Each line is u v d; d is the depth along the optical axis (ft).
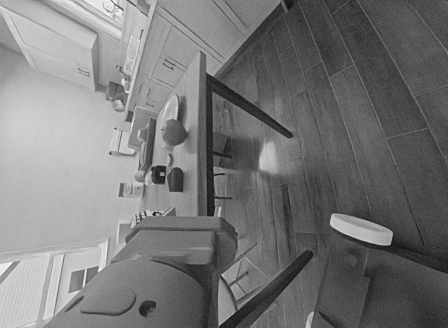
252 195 3.583
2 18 4.335
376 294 1.373
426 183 1.526
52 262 5.068
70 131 6.198
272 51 3.706
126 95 6.543
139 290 0.187
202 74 1.249
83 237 5.727
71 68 5.427
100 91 7.410
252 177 3.669
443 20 1.547
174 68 4.993
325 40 2.658
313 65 2.795
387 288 1.323
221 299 1.908
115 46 5.643
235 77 4.848
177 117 1.285
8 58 5.210
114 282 0.195
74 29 4.568
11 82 5.157
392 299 1.283
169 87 5.863
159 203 1.547
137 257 0.301
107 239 6.198
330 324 1.522
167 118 1.712
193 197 0.963
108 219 6.496
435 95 1.548
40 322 4.501
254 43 4.328
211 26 3.771
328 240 2.210
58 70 5.468
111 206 6.703
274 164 3.229
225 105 5.061
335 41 2.512
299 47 3.091
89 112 6.872
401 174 1.696
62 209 5.480
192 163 1.044
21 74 5.396
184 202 1.060
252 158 3.759
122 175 7.354
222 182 4.568
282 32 3.522
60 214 5.405
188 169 1.082
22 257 4.653
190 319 0.188
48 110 5.794
